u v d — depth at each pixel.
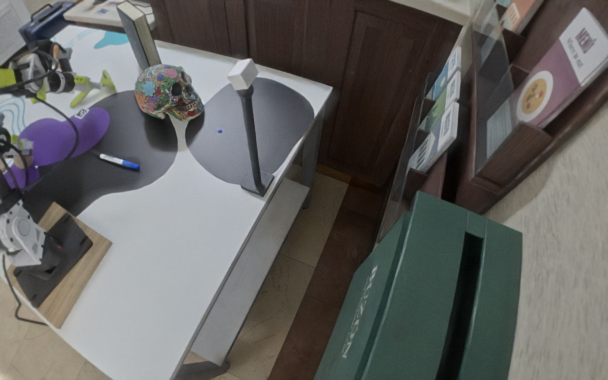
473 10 0.837
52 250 0.498
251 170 0.699
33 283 0.503
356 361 0.256
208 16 1.019
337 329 0.468
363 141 1.286
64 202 0.635
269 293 1.308
